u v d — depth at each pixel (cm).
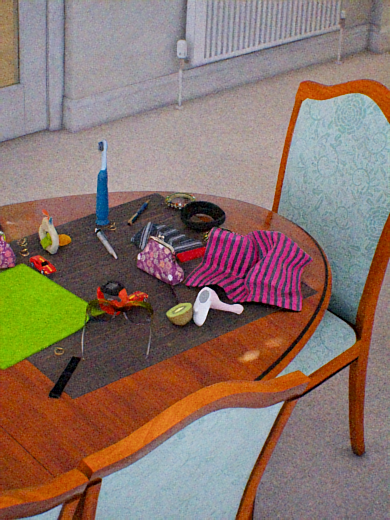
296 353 258.4
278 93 571.4
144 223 301.7
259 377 248.6
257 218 306.7
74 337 257.6
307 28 579.9
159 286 276.7
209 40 541.6
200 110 549.9
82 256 286.7
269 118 545.7
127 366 249.4
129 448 188.7
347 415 360.7
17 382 243.0
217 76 565.4
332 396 368.6
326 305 274.8
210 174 494.5
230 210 309.7
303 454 344.2
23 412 234.7
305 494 329.3
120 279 278.6
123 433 230.7
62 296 270.8
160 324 263.3
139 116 541.3
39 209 305.9
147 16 524.9
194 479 211.0
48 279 276.7
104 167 293.4
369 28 622.2
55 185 480.4
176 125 534.6
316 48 601.9
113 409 237.0
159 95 546.8
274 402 206.7
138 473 197.0
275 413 212.2
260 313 268.8
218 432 203.5
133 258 286.9
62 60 511.5
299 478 335.0
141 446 188.7
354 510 324.2
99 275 279.6
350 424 337.3
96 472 186.1
